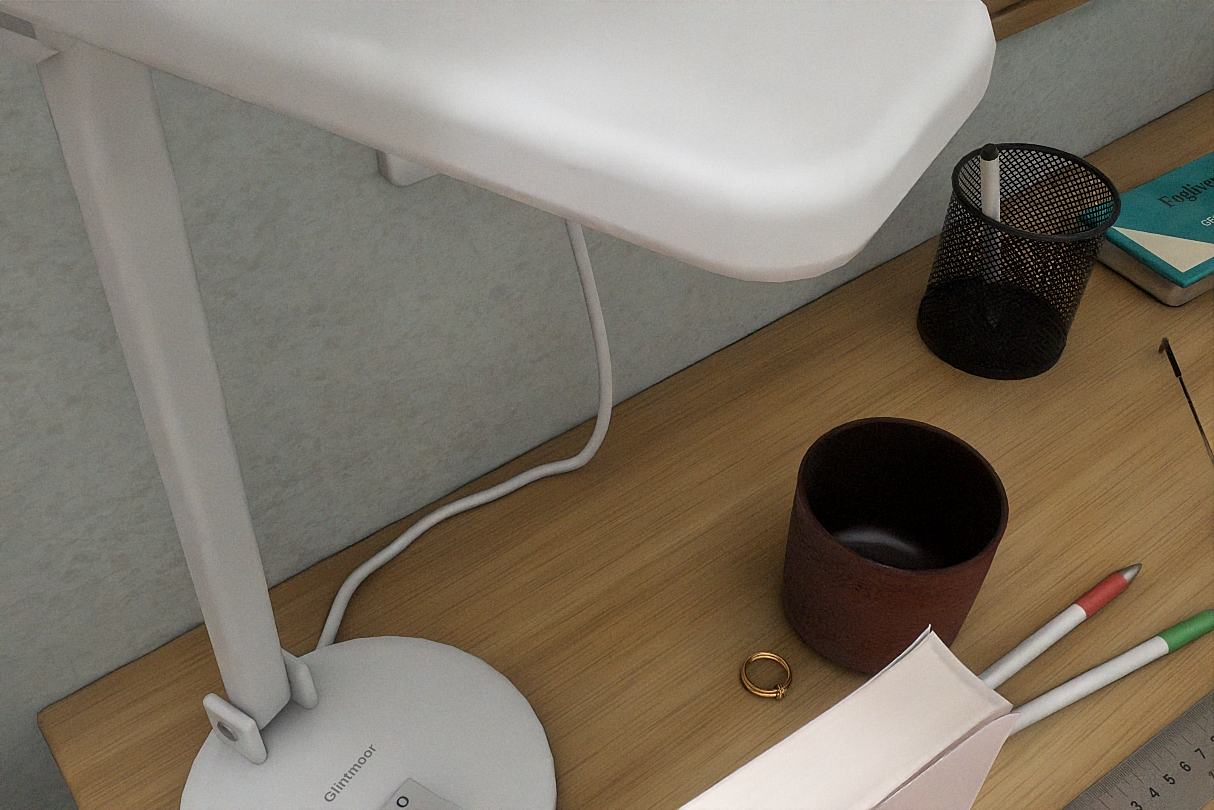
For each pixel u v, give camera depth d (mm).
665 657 511
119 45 192
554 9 170
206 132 386
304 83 170
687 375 634
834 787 268
